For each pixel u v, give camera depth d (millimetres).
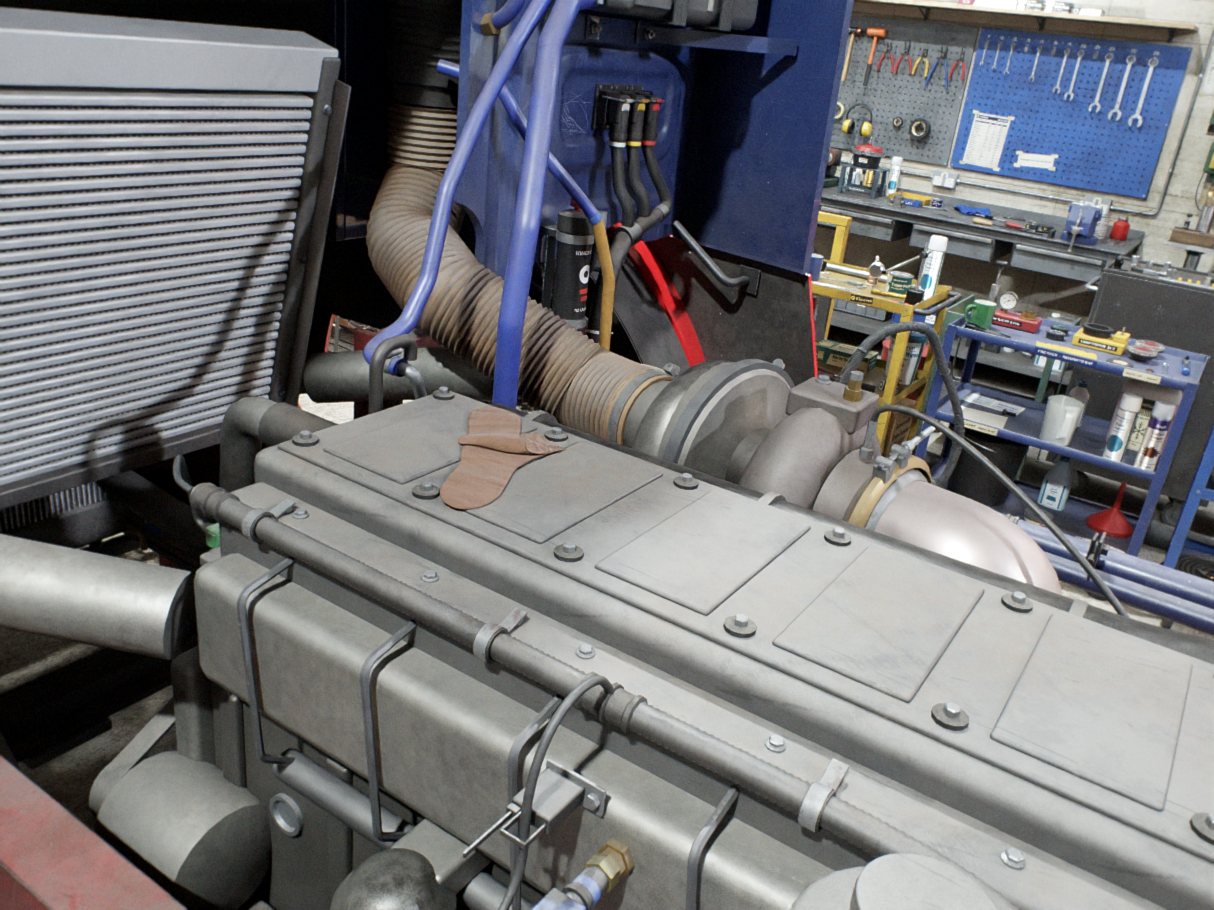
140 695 1899
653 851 698
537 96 1323
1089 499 4417
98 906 887
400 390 1646
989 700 725
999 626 824
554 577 832
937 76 6092
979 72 5957
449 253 1475
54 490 1432
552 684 751
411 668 829
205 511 946
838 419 1169
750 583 845
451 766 798
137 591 920
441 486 942
